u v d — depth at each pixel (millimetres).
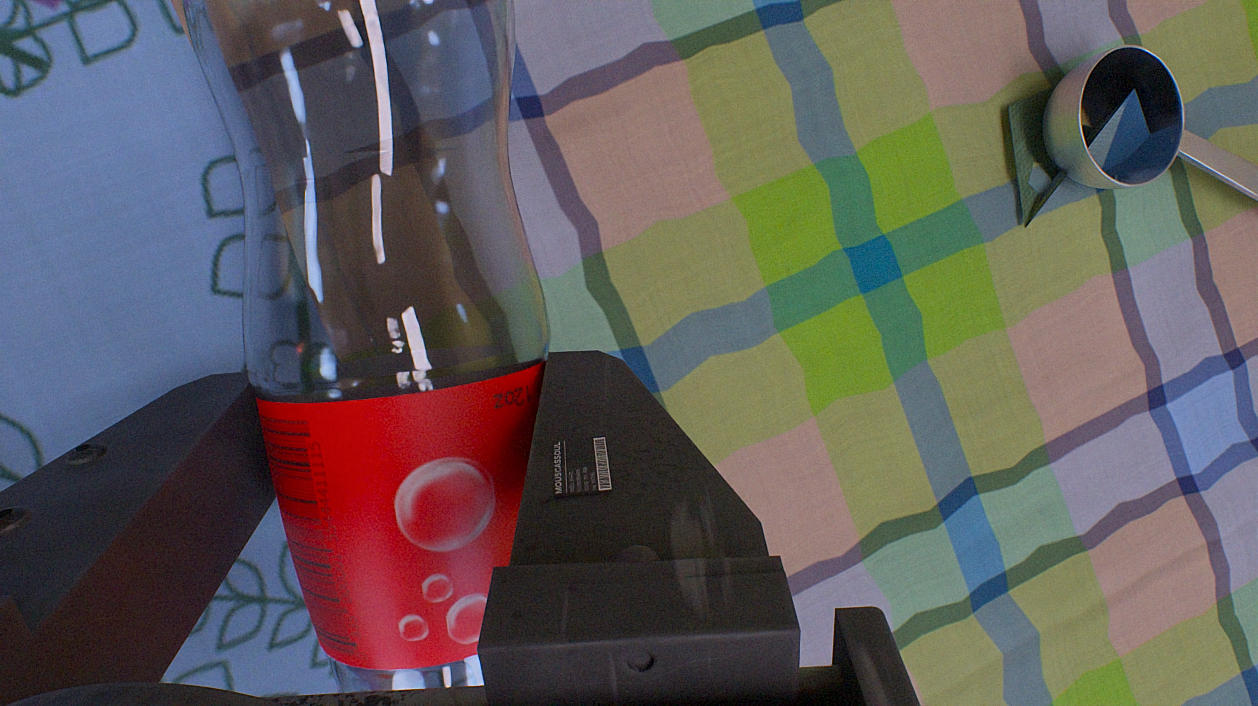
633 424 138
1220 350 248
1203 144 223
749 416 217
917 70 224
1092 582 239
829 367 221
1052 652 237
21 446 183
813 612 223
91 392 185
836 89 219
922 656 229
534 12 202
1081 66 213
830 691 93
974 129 228
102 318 185
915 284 225
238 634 193
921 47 224
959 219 227
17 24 179
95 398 185
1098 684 243
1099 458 240
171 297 188
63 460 139
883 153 223
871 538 226
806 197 218
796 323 219
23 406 182
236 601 193
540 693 89
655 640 86
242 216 190
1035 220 229
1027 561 236
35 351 182
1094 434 240
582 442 133
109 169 184
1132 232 238
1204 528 245
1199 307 246
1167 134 223
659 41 209
